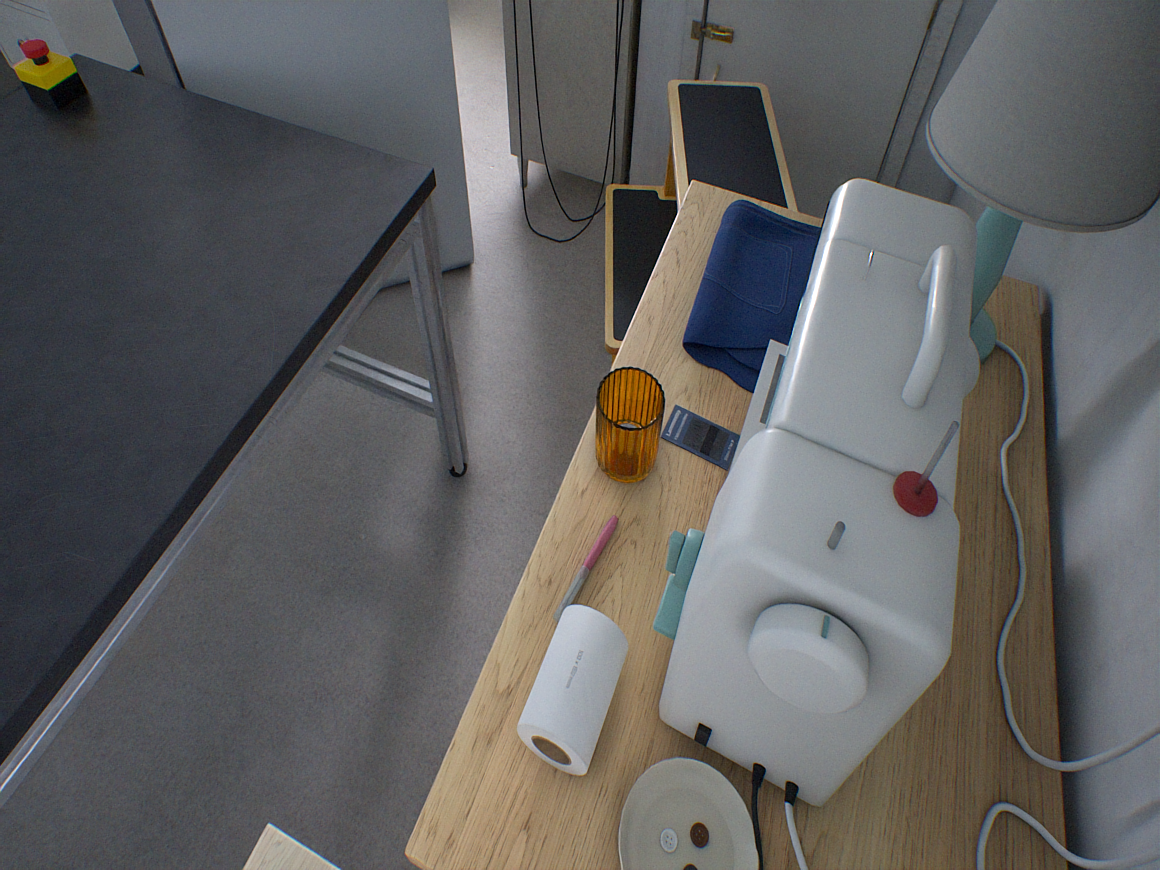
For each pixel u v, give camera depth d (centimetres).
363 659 146.0
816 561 40.7
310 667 144.8
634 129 209.3
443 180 192.3
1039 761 61.6
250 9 149.4
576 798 60.5
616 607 70.5
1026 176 67.4
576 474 79.5
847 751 50.0
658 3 183.3
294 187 115.9
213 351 94.9
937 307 46.4
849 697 40.3
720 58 185.6
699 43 185.0
